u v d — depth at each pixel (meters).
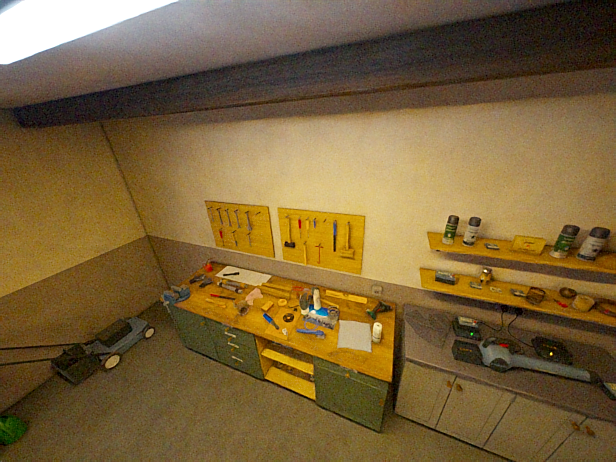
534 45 0.667
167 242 3.054
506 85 1.171
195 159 2.224
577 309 1.321
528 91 1.149
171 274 3.386
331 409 1.906
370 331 1.749
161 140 2.293
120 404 2.125
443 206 1.533
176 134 2.182
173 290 2.169
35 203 2.148
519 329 1.687
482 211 1.455
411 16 0.654
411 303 1.959
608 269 1.144
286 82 0.981
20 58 0.825
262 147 1.878
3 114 1.916
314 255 2.130
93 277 2.646
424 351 1.556
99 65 0.945
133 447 1.825
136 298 3.139
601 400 1.240
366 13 0.624
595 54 0.631
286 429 1.888
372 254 1.905
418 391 1.661
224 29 0.677
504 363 1.343
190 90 1.184
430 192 1.527
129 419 2.008
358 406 1.736
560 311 1.317
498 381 1.355
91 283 2.635
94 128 2.492
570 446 1.350
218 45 0.796
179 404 2.102
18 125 1.998
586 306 1.288
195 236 2.757
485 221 1.473
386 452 1.726
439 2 0.586
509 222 1.423
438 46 0.747
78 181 2.420
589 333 1.514
